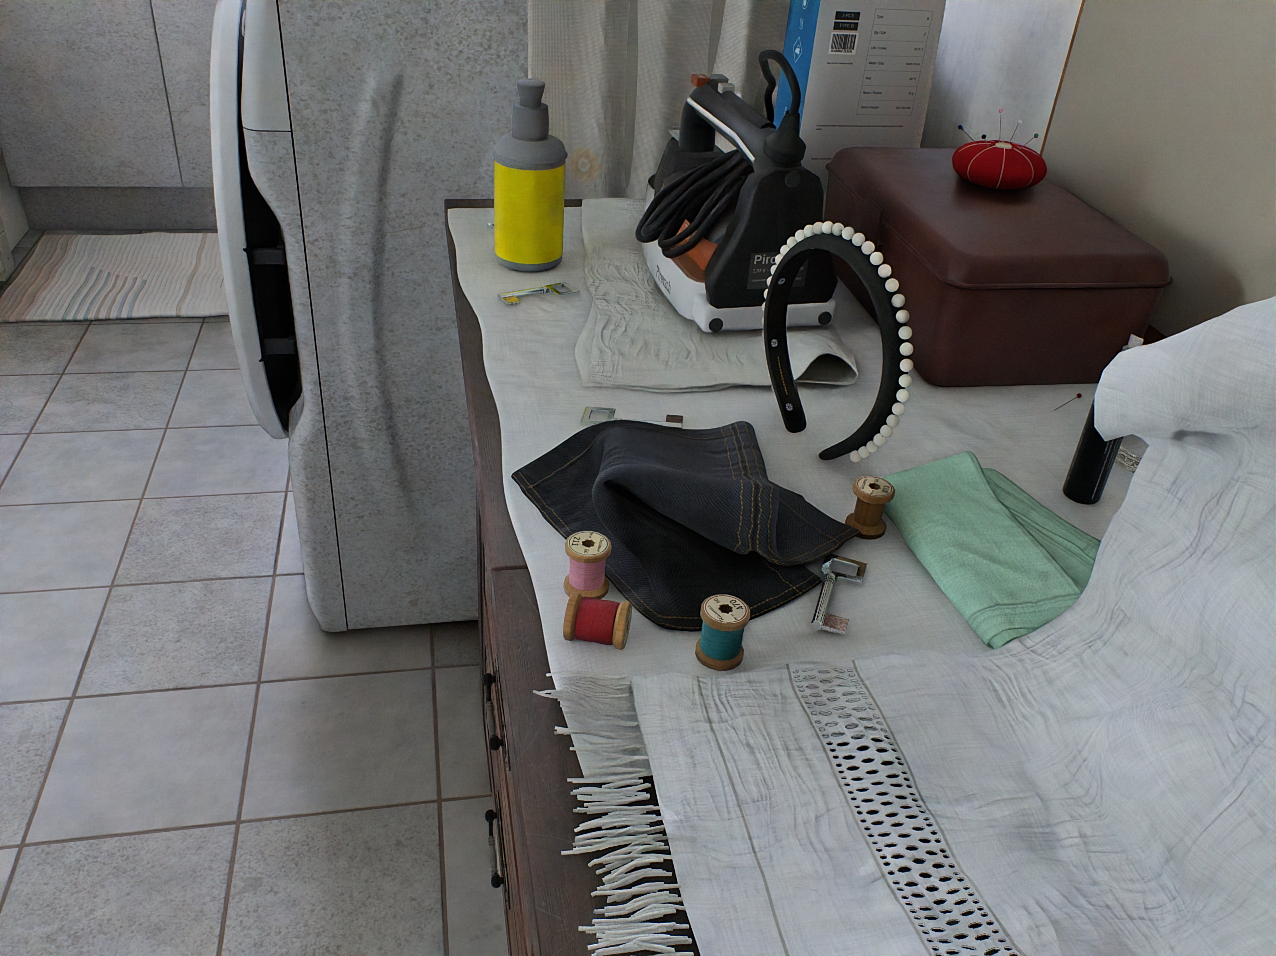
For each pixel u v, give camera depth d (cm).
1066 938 39.5
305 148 120.2
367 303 131.4
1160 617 43.8
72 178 280.9
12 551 174.3
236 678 153.3
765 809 45.2
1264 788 37.4
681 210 84.6
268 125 118.0
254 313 131.2
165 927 119.8
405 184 124.7
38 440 202.9
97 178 282.1
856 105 103.5
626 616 52.2
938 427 75.5
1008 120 119.2
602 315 86.9
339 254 127.8
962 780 47.1
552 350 81.8
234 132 125.1
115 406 215.4
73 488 190.4
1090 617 51.3
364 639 162.0
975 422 76.5
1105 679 48.3
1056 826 45.1
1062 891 41.8
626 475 57.2
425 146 122.7
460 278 92.6
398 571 155.9
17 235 283.2
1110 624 50.1
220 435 208.7
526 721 49.4
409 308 133.4
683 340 84.4
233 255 127.1
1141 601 45.7
